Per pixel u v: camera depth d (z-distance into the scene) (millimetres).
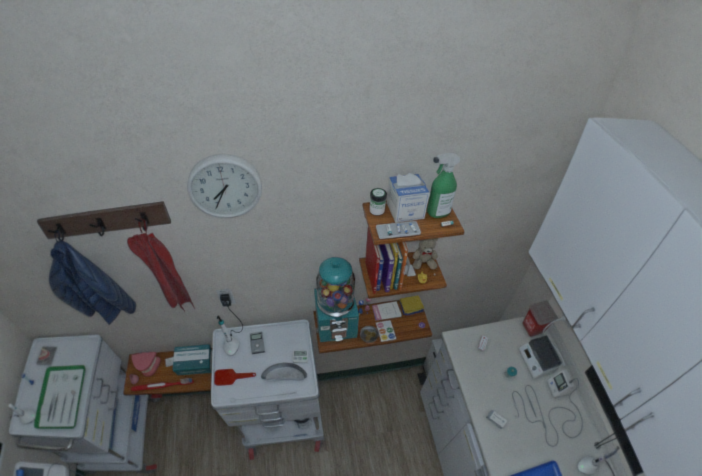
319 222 1517
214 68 1014
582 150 1094
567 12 1020
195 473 2073
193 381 1903
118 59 929
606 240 1037
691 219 727
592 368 1426
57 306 1614
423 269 1666
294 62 1046
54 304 1600
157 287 1632
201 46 960
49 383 1585
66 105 981
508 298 2212
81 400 1551
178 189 1288
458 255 1818
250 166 1249
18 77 875
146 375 1903
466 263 1877
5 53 814
